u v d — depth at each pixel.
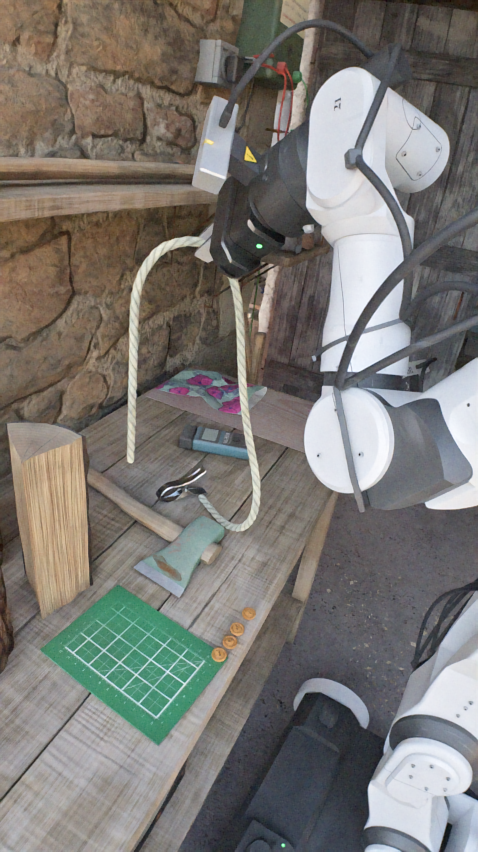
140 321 1.112
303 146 0.411
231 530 0.763
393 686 1.445
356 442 0.344
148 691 0.531
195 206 1.169
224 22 0.994
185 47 0.899
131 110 0.851
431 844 0.780
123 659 0.561
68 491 0.549
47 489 0.521
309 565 1.374
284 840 0.883
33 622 0.590
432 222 2.151
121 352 1.091
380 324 0.373
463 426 0.304
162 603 0.646
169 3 0.833
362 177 0.349
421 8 1.807
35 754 0.457
